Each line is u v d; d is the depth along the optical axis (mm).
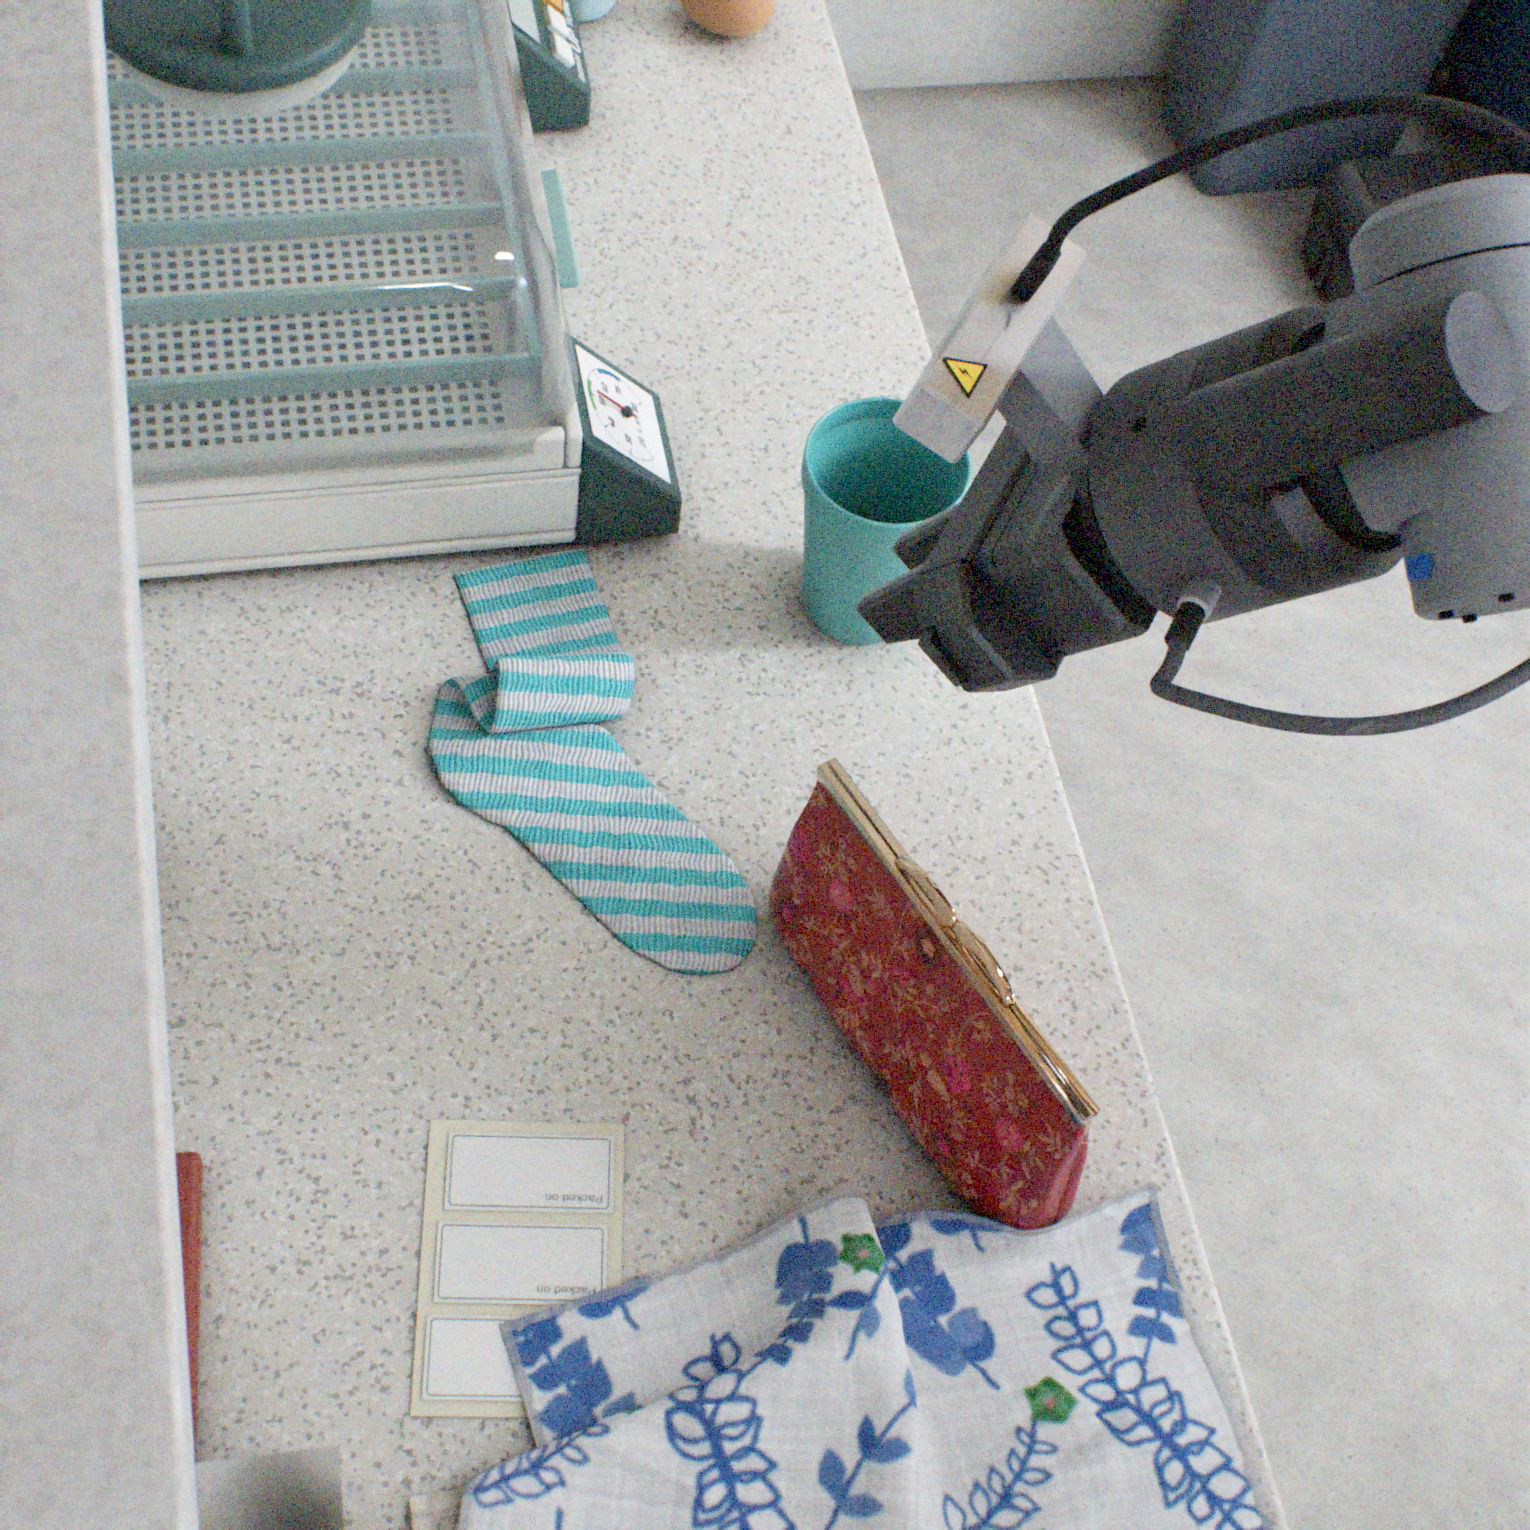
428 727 1086
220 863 1035
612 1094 995
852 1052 1018
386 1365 921
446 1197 959
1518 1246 2003
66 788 437
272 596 1117
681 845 1062
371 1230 951
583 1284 945
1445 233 678
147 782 450
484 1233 953
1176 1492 920
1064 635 805
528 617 1122
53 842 431
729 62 1357
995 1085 926
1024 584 795
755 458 1196
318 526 1097
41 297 502
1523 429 670
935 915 925
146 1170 398
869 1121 1001
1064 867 1081
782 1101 1001
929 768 1103
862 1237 938
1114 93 2758
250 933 1018
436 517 1108
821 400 1222
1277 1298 1954
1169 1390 945
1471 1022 2119
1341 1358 1931
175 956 1008
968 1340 951
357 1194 958
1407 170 2541
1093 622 794
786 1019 1023
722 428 1205
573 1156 975
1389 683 2321
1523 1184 2036
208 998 999
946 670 815
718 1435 898
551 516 1124
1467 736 2296
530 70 1265
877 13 2627
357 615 1116
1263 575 741
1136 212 2651
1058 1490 911
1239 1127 2036
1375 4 2469
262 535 1094
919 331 1257
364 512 1095
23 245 510
